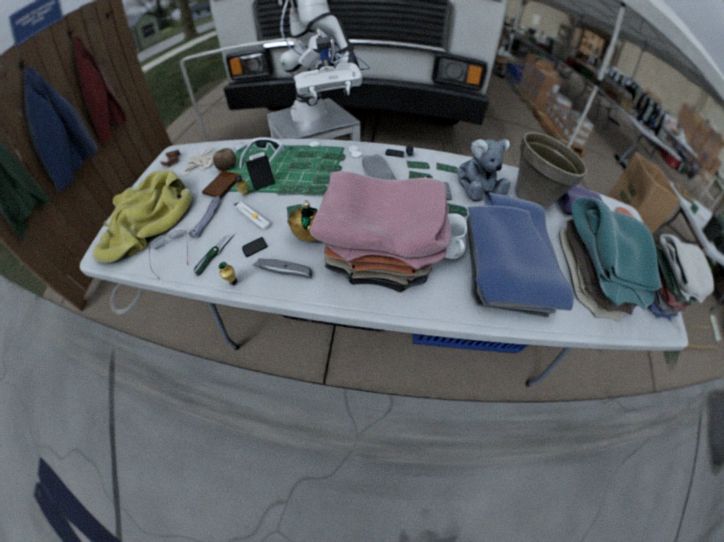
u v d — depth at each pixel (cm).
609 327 61.1
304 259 72.9
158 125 185.2
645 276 54.5
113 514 77.8
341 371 129.9
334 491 100.4
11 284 154.0
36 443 85.0
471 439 111.2
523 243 65.2
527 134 75.2
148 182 90.0
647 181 110.8
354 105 183.9
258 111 278.4
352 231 54.5
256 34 139.4
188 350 133.2
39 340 126.6
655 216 118.3
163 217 82.1
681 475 68.1
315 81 69.7
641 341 57.7
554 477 95.7
